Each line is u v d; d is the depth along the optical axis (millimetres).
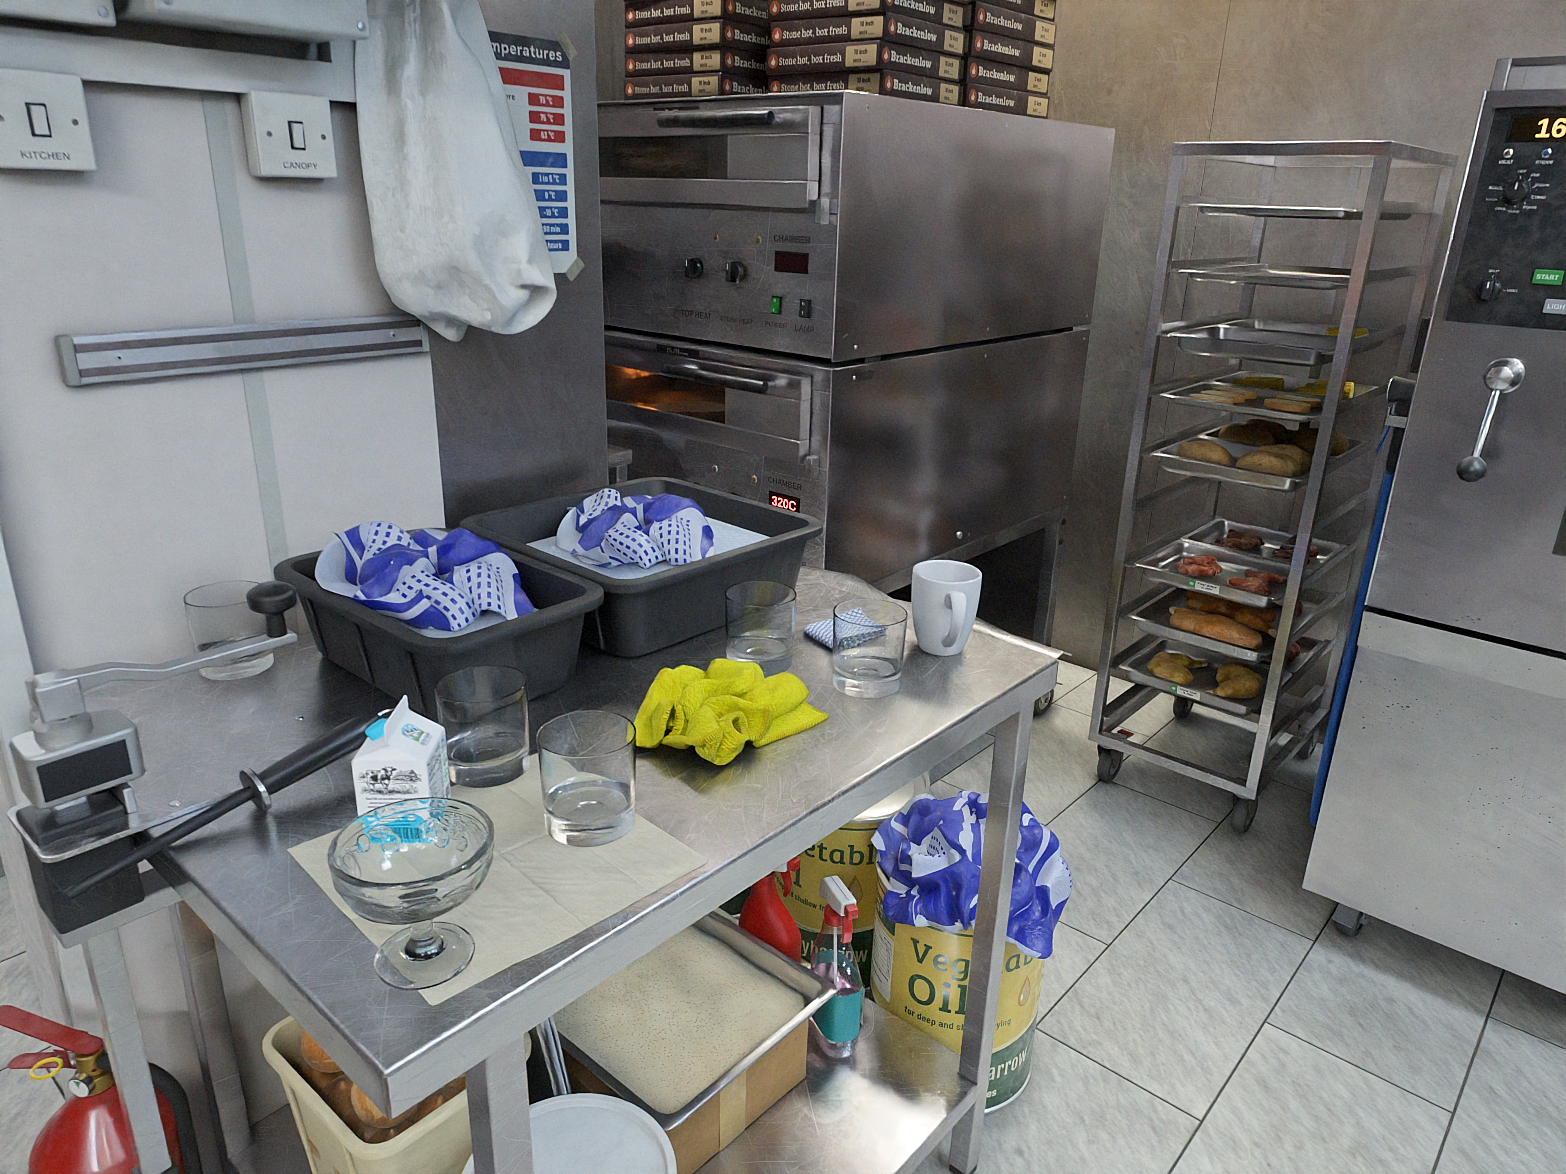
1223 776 2422
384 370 1346
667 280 2190
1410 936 2148
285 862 873
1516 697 1747
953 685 1226
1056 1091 1748
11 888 1267
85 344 1076
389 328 1316
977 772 2715
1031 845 1635
